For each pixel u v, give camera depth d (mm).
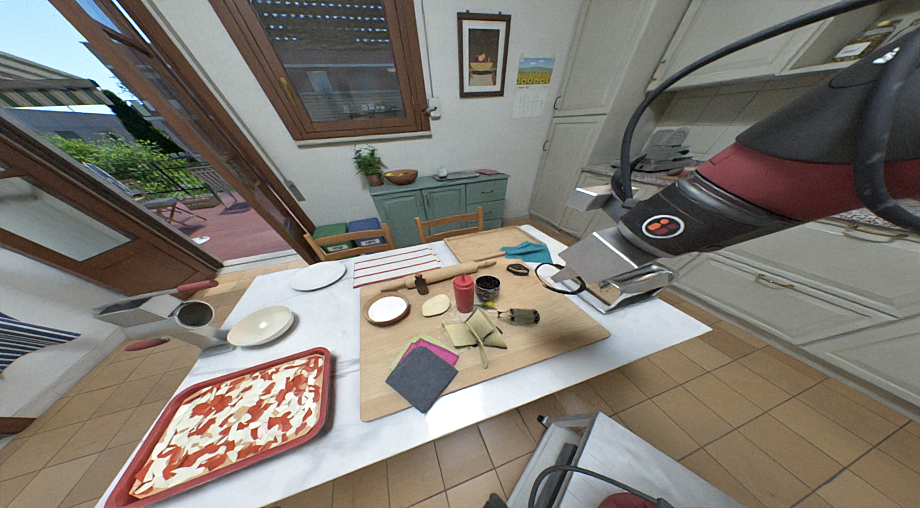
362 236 993
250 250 2381
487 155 1902
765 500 683
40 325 1022
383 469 796
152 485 315
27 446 922
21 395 1004
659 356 1099
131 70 771
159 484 315
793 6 848
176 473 323
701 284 1253
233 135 1301
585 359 477
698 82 1140
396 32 1196
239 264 2129
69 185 1248
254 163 1454
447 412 405
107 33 767
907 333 753
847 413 858
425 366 451
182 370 1185
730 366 1038
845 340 872
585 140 1614
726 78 1053
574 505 383
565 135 1758
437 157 1783
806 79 1030
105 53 729
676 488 393
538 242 917
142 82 798
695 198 133
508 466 783
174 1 931
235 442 353
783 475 726
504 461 796
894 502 665
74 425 981
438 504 715
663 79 1266
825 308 891
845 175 104
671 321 549
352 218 1972
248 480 341
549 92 1662
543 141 1962
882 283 765
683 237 146
